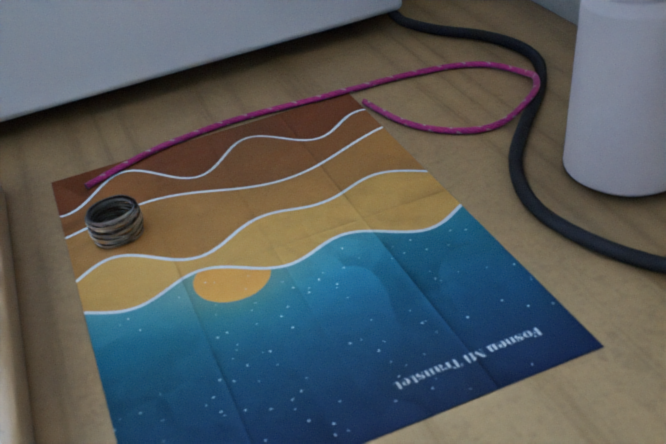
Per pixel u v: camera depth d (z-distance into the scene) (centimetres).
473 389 30.3
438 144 44.0
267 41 53.1
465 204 39.5
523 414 29.2
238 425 30.4
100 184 45.1
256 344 33.7
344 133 46.1
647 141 36.0
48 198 44.8
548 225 36.9
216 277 37.4
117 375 33.3
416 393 30.5
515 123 44.7
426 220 38.8
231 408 31.1
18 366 32.4
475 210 39.0
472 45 52.8
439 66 50.4
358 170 42.9
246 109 49.9
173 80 54.4
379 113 47.2
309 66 53.5
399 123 46.1
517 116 45.2
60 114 52.6
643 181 36.9
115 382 33.0
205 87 53.0
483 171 41.5
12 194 45.6
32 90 49.4
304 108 49.0
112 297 37.3
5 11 46.7
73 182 45.7
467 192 40.2
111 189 44.6
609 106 35.8
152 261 39.0
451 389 30.5
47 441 31.0
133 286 37.7
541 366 30.8
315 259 37.5
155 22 50.0
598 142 36.9
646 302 32.8
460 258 36.3
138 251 39.8
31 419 31.5
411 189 40.9
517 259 35.8
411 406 30.1
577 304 33.2
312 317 34.5
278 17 52.6
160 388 32.4
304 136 46.4
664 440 27.6
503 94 47.3
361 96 49.3
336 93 49.4
